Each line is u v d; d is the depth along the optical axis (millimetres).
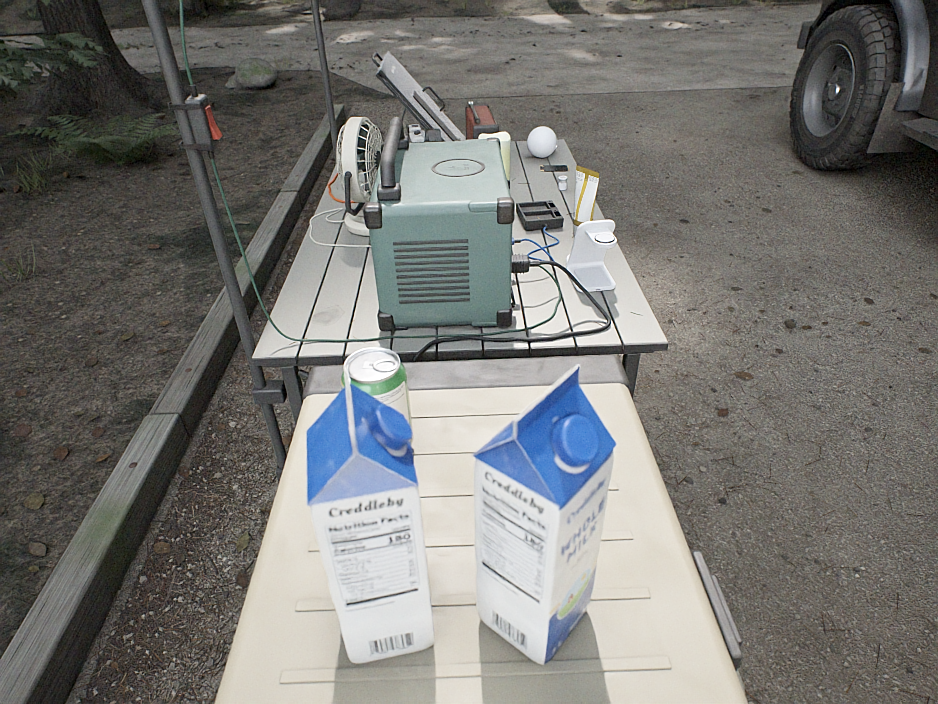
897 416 1855
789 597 1385
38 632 1249
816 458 1726
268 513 1625
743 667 1261
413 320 978
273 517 602
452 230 889
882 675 1240
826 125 3503
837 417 1859
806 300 2405
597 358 791
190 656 1315
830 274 2566
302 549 568
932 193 3227
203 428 1904
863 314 2313
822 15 3486
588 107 4809
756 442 1784
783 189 3332
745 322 2293
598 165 3728
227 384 2081
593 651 482
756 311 2352
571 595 448
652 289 2509
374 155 1313
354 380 585
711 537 1522
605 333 978
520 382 756
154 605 1416
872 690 1217
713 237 2881
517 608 450
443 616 510
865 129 3106
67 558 1393
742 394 1959
